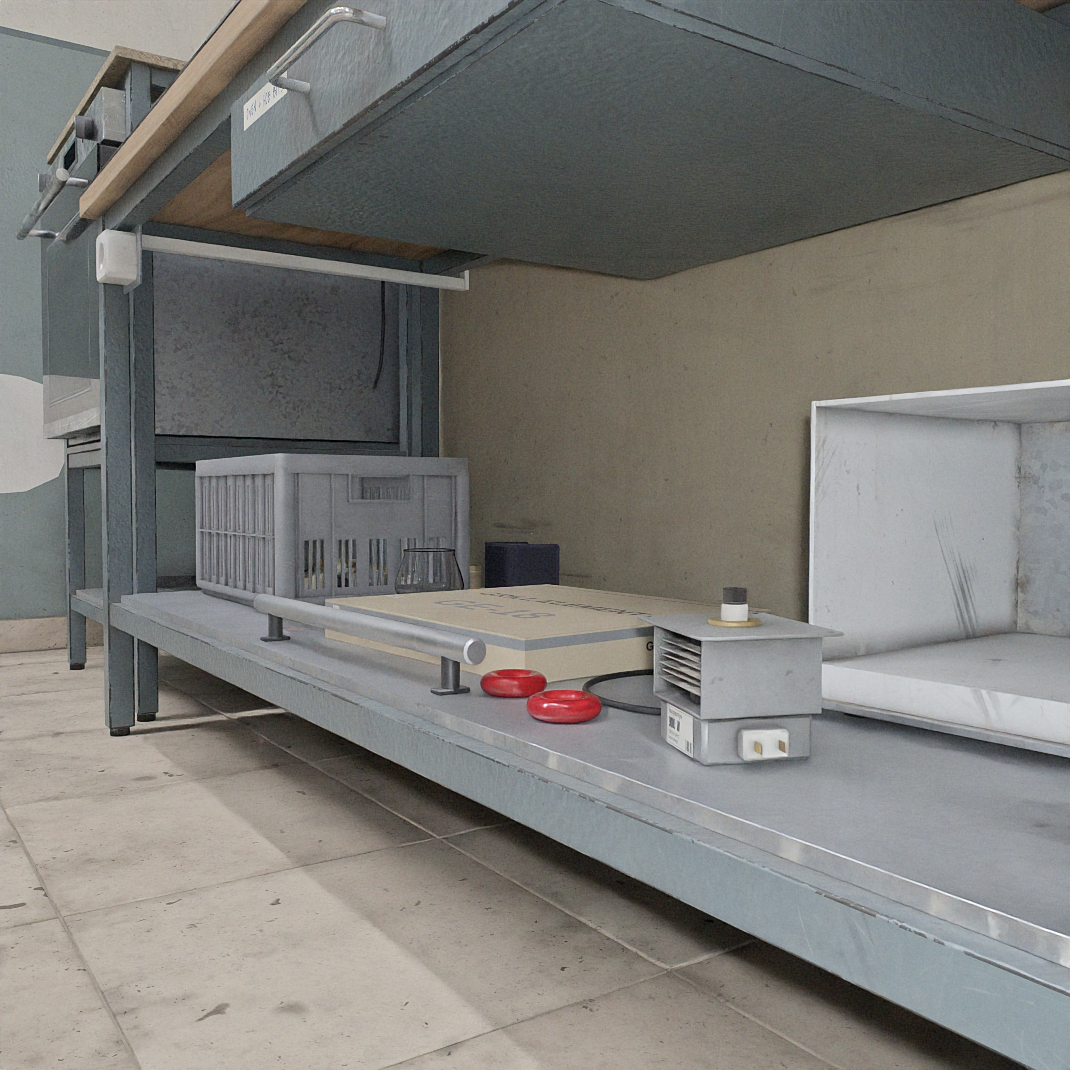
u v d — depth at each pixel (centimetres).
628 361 156.6
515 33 65.6
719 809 54.1
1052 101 88.4
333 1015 78.6
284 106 94.4
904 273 116.0
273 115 96.8
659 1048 74.0
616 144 86.2
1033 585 94.1
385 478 176.9
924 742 68.9
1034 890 43.1
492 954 89.1
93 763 152.0
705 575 143.6
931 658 79.2
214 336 189.2
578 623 98.0
